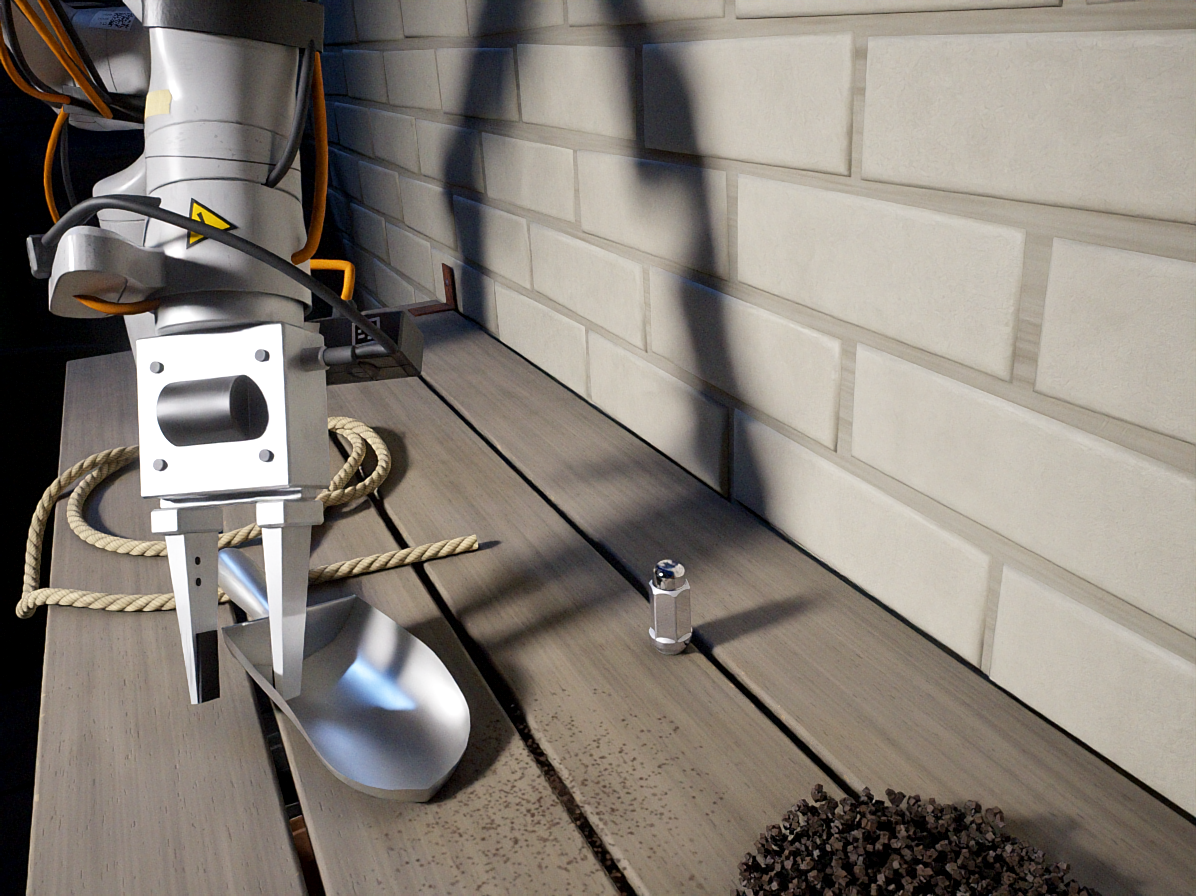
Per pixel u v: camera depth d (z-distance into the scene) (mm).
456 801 409
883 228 470
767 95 526
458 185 1052
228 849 391
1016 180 393
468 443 767
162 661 515
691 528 618
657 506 648
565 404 834
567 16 729
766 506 621
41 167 2222
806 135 504
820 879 334
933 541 486
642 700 463
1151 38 331
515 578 573
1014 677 455
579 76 730
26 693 1773
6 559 1793
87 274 398
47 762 446
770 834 357
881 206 468
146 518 675
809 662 483
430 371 937
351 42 1334
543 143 822
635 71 656
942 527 481
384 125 1264
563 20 736
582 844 382
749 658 489
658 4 607
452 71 982
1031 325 406
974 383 442
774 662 485
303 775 429
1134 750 402
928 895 326
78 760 446
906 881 332
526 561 591
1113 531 387
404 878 373
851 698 456
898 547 511
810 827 364
